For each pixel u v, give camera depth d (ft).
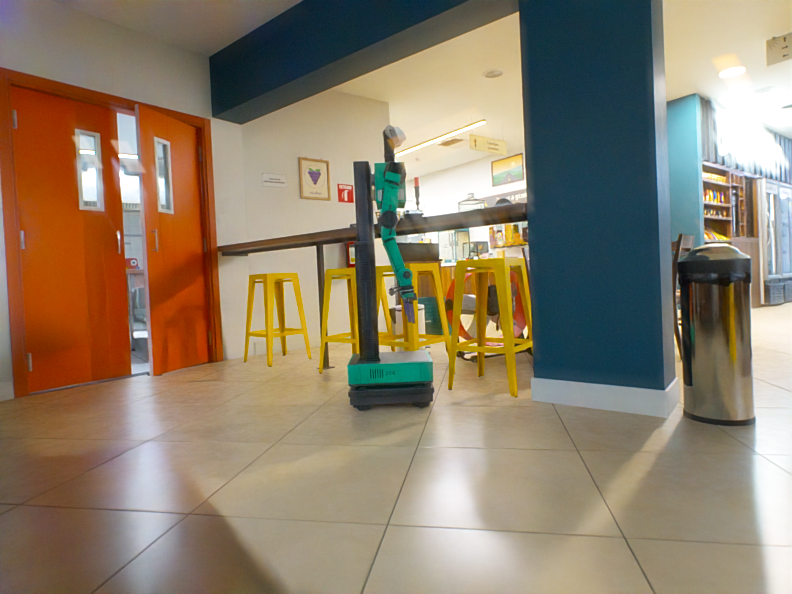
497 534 4.024
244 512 4.617
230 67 13.320
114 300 11.945
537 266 8.056
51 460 6.304
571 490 4.767
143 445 6.745
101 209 11.746
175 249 12.773
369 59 10.765
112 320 11.898
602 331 7.448
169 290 12.509
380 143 17.954
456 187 29.185
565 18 7.589
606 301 7.392
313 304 16.182
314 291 16.211
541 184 7.950
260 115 14.012
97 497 5.105
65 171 11.186
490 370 10.896
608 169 7.290
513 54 14.677
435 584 3.407
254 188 14.991
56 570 3.791
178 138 13.042
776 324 16.594
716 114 20.020
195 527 4.372
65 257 11.144
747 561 3.507
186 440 6.880
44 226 10.839
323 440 6.609
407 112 19.392
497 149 21.086
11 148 10.292
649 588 3.261
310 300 16.116
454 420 7.251
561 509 4.396
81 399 9.829
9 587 3.598
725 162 20.556
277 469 5.650
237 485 5.249
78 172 11.377
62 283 11.085
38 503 5.024
